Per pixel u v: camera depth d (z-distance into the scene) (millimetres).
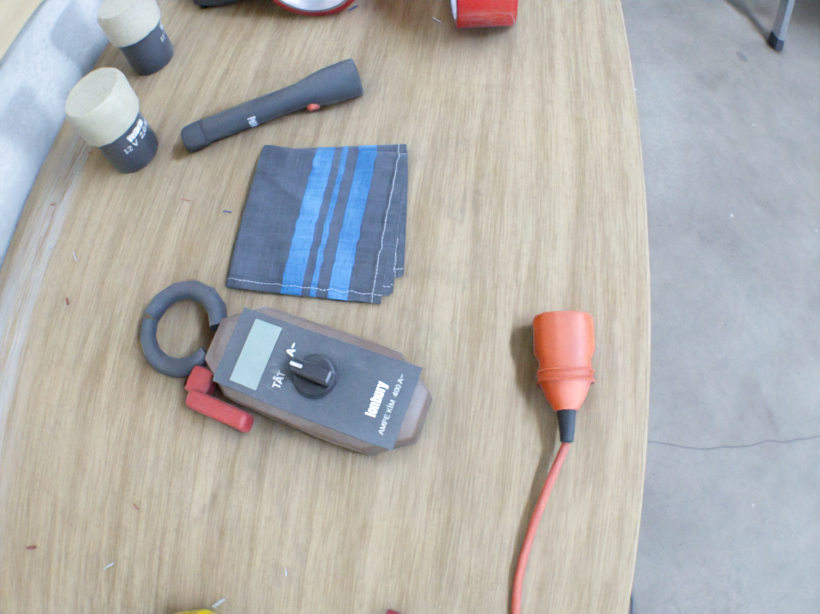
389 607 320
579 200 417
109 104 383
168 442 371
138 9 435
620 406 358
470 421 363
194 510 351
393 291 401
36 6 402
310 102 454
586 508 335
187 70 509
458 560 330
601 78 463
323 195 429
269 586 329
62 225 452
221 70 503
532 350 377
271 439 368
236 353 360
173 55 522
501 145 441
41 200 468
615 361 369
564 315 357
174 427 375
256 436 369
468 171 433
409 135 451
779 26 1430
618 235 404
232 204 440
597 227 408
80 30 501
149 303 413
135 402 384
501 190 425
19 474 365
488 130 447
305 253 412
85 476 363
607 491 338
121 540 344
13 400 391
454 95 464
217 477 360
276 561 336
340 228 417
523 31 490
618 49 476
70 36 487
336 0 507
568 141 438
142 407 382
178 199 448
